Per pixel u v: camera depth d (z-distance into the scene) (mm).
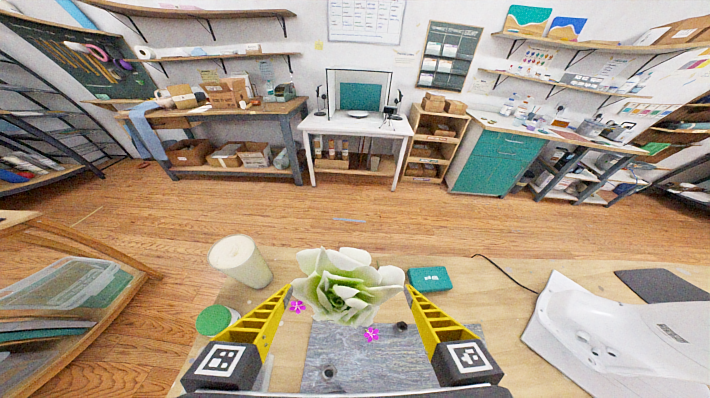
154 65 1564
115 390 765
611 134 1593
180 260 1326
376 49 1507
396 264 513
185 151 1822
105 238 1405
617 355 290
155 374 814
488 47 1415
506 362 341
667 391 308
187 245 1431
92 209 1653
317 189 2056
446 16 1273
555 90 1619
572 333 352
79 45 1418
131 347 885
